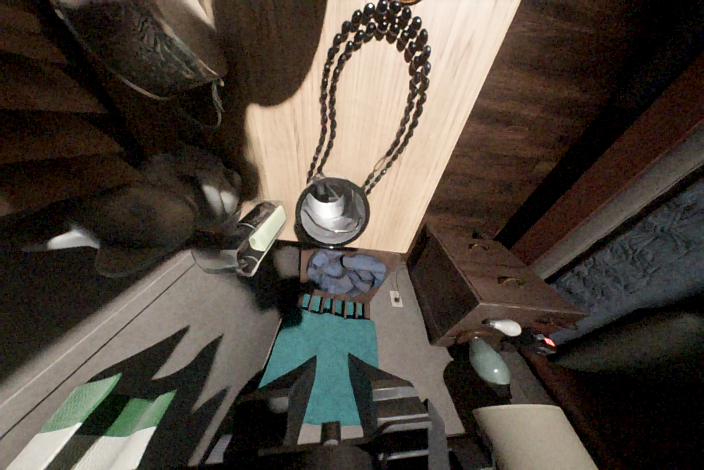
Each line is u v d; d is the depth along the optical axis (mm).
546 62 623
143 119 183
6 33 82
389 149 189
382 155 198
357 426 586
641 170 553
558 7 546
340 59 145
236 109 175
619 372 642
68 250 164
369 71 154
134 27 104
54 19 143
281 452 77
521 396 713
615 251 600
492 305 572
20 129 91
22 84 89
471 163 849
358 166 207
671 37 578
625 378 766
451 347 816
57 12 99
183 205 155
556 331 739
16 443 147
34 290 148
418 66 147
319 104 170
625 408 673
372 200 235
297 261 1048
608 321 631
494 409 496
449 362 785
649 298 541
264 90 165
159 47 111
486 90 676
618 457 550
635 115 606
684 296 521
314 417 537
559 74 642
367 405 106
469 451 87
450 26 136
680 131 494
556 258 766
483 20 134
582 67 628
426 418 86
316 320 738
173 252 267
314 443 80
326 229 134
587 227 679
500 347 798
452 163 852
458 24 136
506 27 136
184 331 303
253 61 152
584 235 685
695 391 758
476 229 1090
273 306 726
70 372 172
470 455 85
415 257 1279
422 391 686
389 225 261
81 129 111
